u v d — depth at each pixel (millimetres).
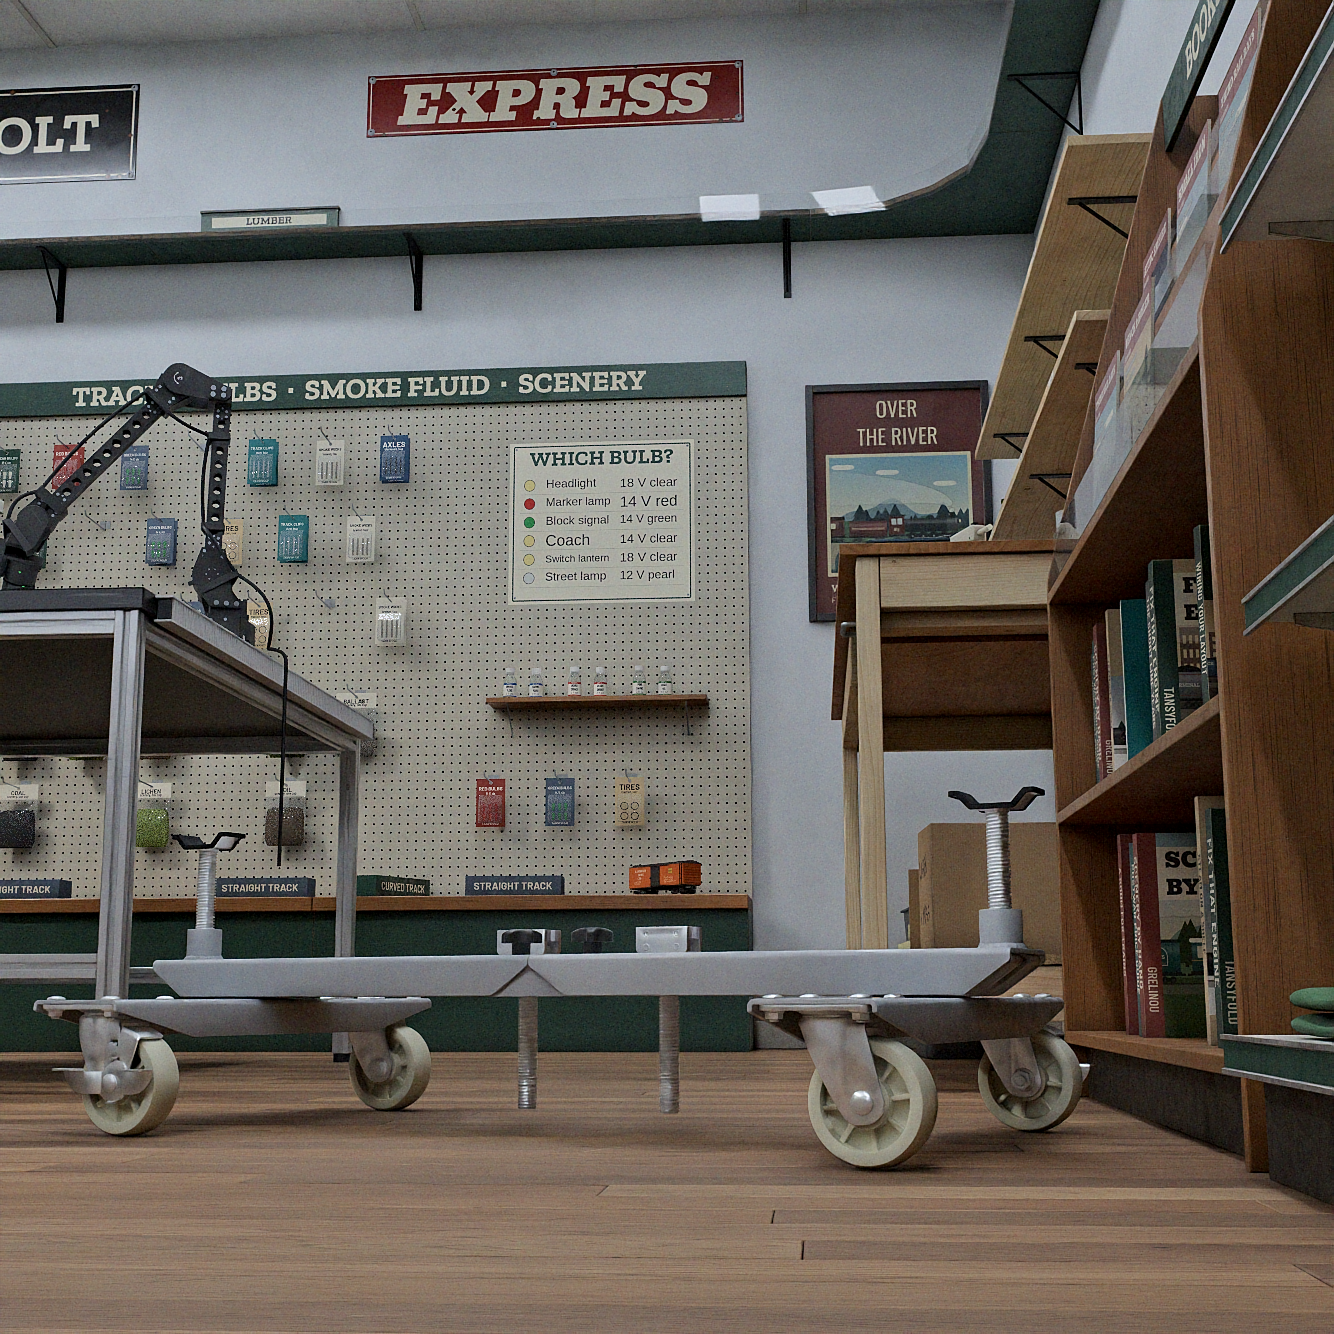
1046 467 3945
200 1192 1461
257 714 4017
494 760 5337
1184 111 2850
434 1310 911
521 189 5684
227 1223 1259
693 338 5550
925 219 5415
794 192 5607
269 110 5803
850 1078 1627
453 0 5639
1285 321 1721
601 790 5295
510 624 5406
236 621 3459
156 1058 2022
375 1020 2415
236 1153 1810
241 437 5581
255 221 5715
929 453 5417
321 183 5743
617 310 5586
